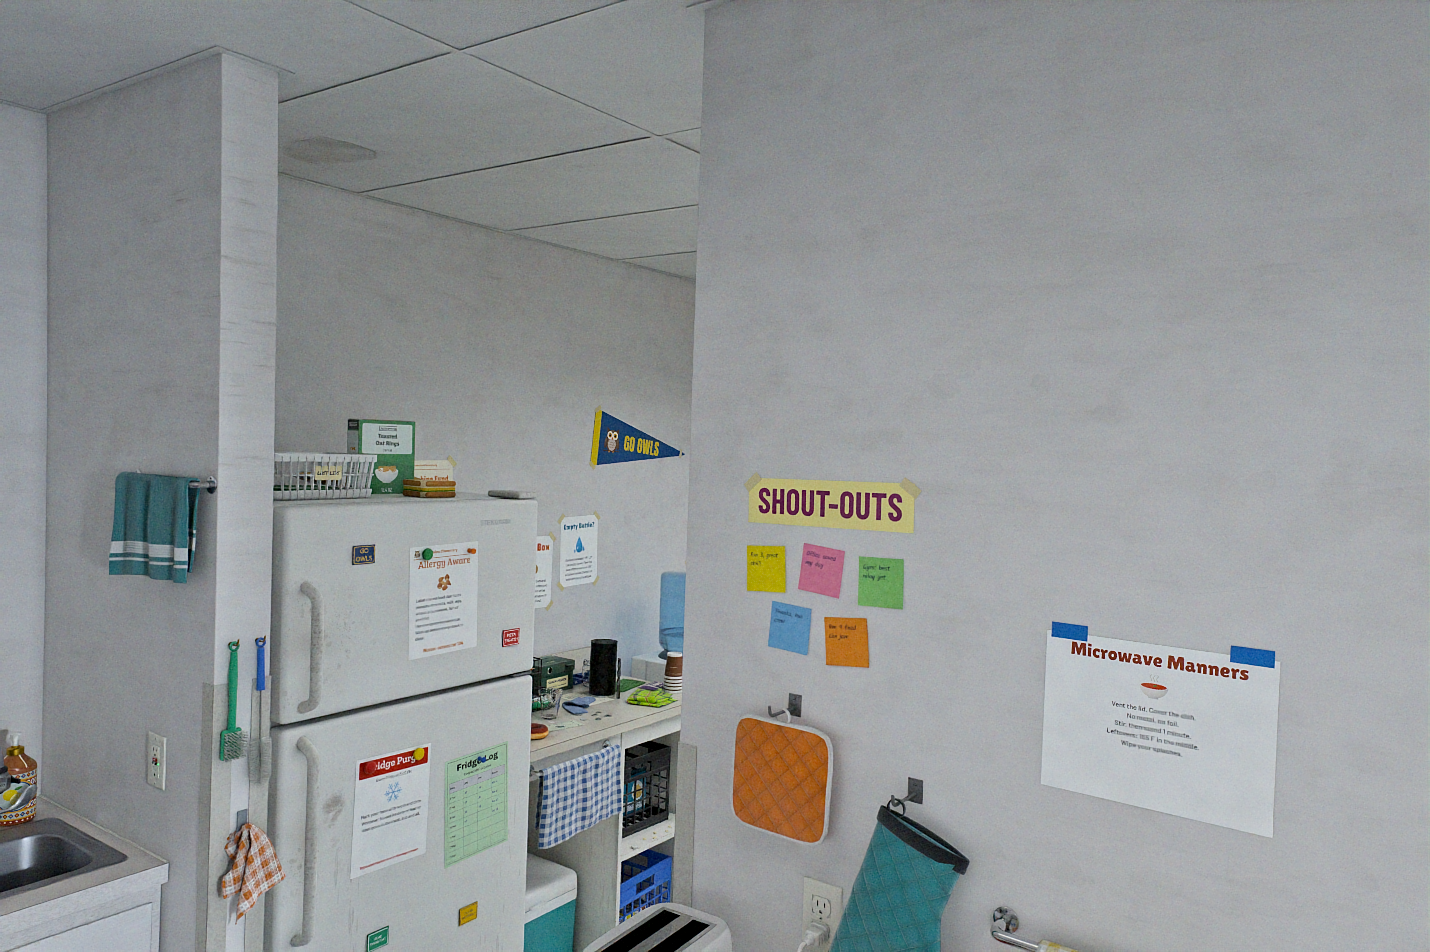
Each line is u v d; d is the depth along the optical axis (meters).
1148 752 1.329
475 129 2.475
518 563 2.779
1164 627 1.317
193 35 1.962
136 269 2.256
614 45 1.919
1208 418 1.284
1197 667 1.293
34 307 2.503
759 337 1.682
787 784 1.608
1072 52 1.379
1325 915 1.219
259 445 2.135
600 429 4.158
